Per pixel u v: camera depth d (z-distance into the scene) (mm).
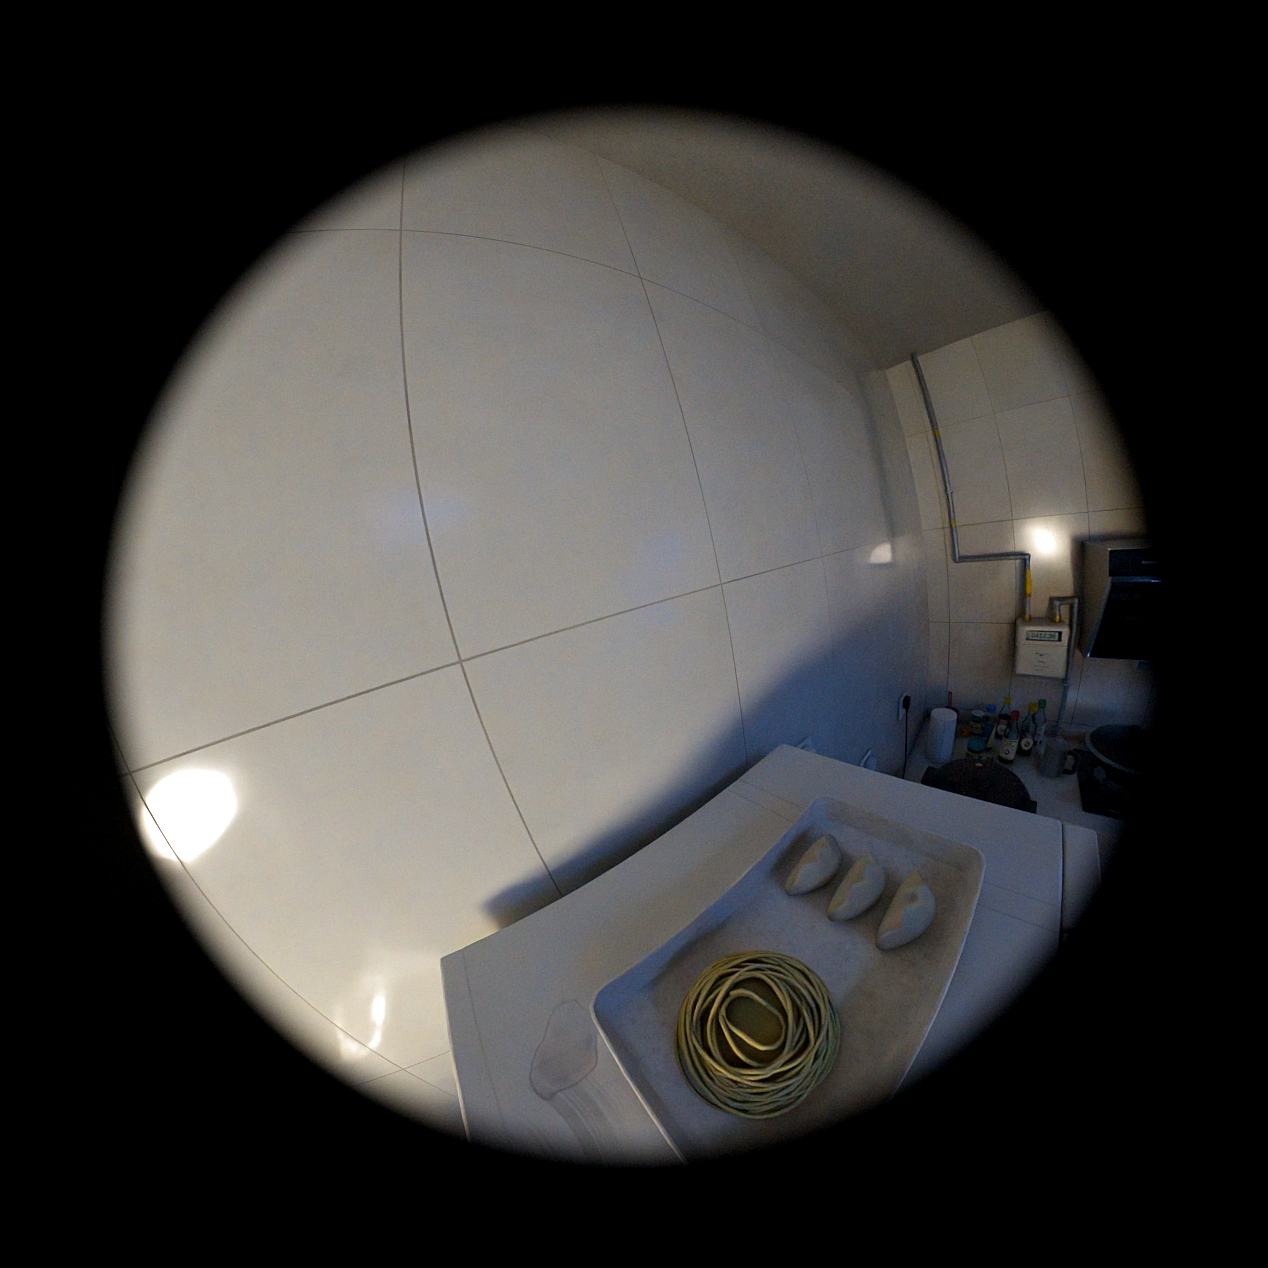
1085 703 655
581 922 209
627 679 312
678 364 335
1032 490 706
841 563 577
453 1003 139
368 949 173
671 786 349
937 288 488
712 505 368
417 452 201
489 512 236
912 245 371
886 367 983
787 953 148
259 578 146
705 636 367
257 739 145
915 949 115
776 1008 102
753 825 277
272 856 142
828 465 554
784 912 178
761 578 423
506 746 250
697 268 355
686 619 350
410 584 207
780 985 110
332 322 144
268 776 148
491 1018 131
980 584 984
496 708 246
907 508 972
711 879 229
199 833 110
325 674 175
